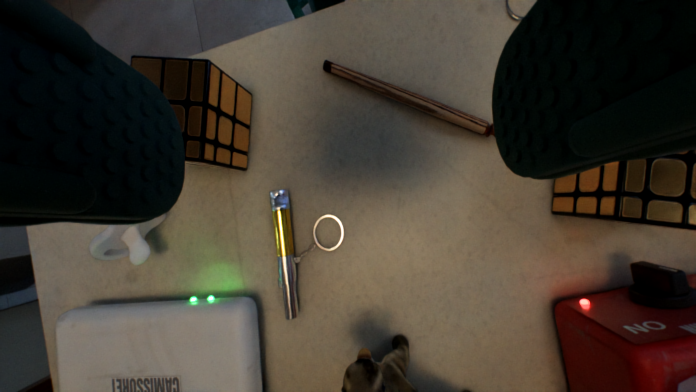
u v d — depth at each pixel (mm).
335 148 215
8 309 884
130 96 55
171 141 66
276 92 221
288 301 207
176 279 231
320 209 216
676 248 187
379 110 211
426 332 207
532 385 198
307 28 218
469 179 203
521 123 57
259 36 223
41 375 328
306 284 218
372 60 212
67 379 210
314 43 217
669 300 150
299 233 219
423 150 207
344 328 214
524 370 198
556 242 196
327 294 216
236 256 225
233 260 225
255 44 223
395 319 209
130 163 53
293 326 219
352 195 213
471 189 203
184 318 199
